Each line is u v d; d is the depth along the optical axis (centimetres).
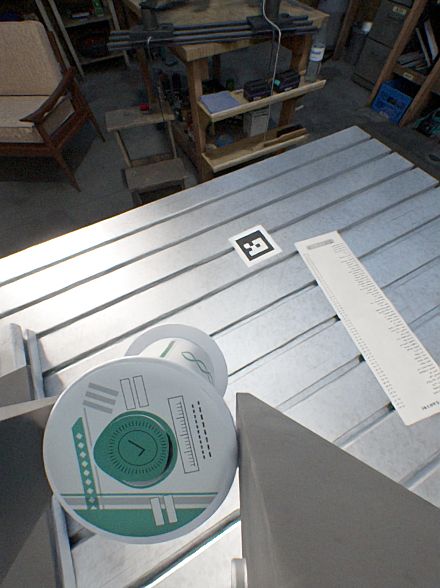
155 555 20.9
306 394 27.6
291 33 95.5
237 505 22.3
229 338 29.8
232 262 35.1
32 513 5.9
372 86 225.0
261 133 144.0
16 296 33.6
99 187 176.2
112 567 20.6
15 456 5.4
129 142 202.0
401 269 33.7
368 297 31.8
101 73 266.0
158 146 198.0
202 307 31.9
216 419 6.2
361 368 27.6
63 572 19.5
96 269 35.3
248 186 43.4
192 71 103.6
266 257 35.4
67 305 32.6
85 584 20.2
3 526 5.1
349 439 25.1
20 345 27.0
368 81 226.4
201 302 33.6
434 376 26.9
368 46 213.5
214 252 36.1
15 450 5.4
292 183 42.8
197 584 20.0
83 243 37.7
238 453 6.3
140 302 32.5
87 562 20.8
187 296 32.7
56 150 147.1
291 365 28.0
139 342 11.2
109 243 38.6
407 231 36.9
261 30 93.2
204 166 143.0
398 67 191.0
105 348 30.9
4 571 5.2
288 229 37.8
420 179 42.2
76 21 226.6
